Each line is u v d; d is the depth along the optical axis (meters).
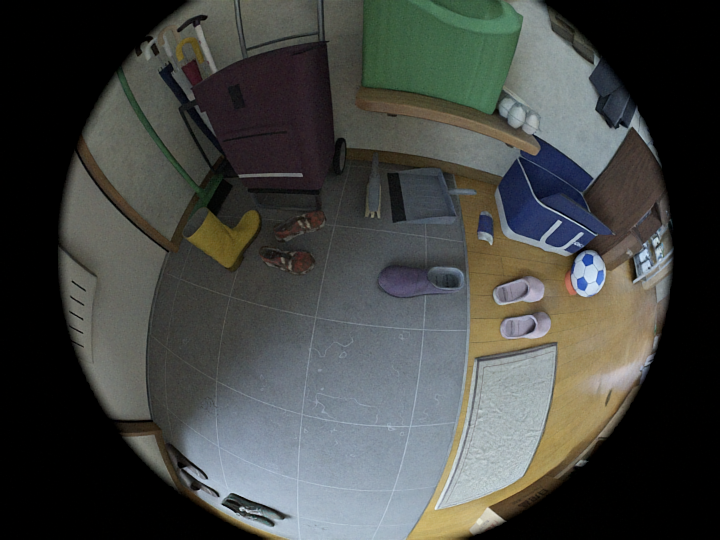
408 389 0.451
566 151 0.470
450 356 0.490
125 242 0.340
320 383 0.455
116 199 0.237
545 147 0.466
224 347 0.473
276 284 0.574
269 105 0.321
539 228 0.532
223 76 0.221
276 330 0.514
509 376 0.436
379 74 0.296
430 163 0.774
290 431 0.375
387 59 0.261
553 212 0.450
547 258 0.632
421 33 0.192
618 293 0.518
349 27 0.305
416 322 0.537
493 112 0.330
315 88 0.340
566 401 0.329
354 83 0.501
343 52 0.393
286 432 0.372
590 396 0.278
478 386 0.434
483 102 0.294
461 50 0.203
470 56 0.208
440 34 0.184
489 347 0.494
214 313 0.518
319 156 0.491
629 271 0.589
